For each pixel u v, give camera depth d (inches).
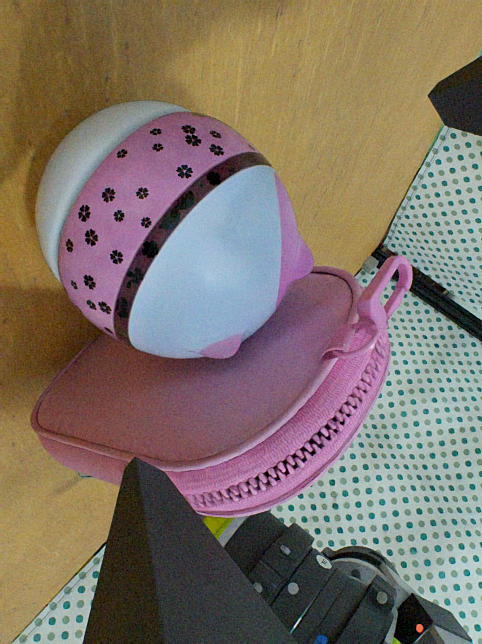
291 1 9.38
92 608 2.30
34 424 9.76
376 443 29.99
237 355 7.39
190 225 5.78
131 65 7.32
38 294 8.96
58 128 7.01
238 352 7.44
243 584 2.61
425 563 27.32
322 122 14.01
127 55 7.15
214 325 6.33
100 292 6.19
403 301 34.79
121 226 5.82
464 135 26.55
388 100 17.22
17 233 7.64
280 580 11.91
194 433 6.67
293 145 13.46
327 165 16.53
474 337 33.87
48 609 24.71
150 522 2.48
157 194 5.77
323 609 11.84
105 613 2.19
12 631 22.57
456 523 28.14
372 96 15.79
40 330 9.70
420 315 34.41
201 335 6.40
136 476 2.88
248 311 6.43
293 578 12.18
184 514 2.86
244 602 2.44
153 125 6.15
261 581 11.83
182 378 7.71
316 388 6.23
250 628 2.26
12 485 13.06
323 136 14.70
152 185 5.79
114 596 2.22
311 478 6.46
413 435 30.82
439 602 26.57
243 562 12.46
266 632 2.34
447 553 27.37
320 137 14.57
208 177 5.90
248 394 6.65
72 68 6.57
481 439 30.42
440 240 31.58
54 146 7.15
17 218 7.45
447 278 33.96
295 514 27.57
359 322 6.34
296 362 6.66
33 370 10.40
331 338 6.41
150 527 2.43
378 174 22.48
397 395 31.48
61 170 6.24
